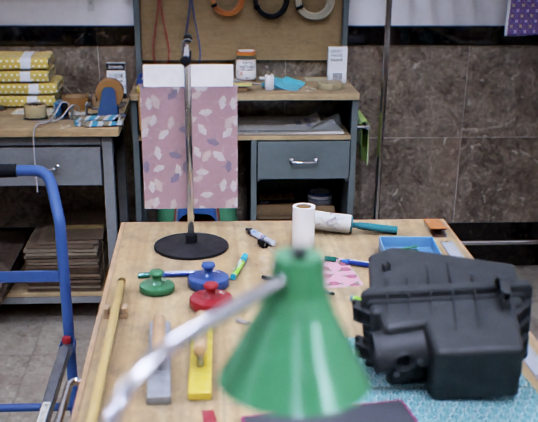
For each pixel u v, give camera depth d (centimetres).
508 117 409.5
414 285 153.7
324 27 387.0
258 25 385.2
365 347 159.4
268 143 366.8
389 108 405.0
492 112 408.2
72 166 345.2
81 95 372.6
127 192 407.1
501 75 401.9
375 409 149.2
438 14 392.1
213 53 388.8
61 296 231.5
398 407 149.8
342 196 399.0
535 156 417.3
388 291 153.3
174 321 181.3
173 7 380.5
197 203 226.8
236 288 197.2
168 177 223.9
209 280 195.2
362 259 213.9
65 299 231.4
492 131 411.6
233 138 220.8
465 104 406.1
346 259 210.5
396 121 407.5
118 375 160.3
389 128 408.5
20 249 392.1
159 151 221.1
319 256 71.8
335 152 369.8
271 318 71.8
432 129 409.8
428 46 395.3
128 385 60.1
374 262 163.1
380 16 391.2
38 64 364.5
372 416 147.1
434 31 391.9
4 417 304.9
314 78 391.3
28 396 318.0
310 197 405.2
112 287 197.2
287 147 367.9
